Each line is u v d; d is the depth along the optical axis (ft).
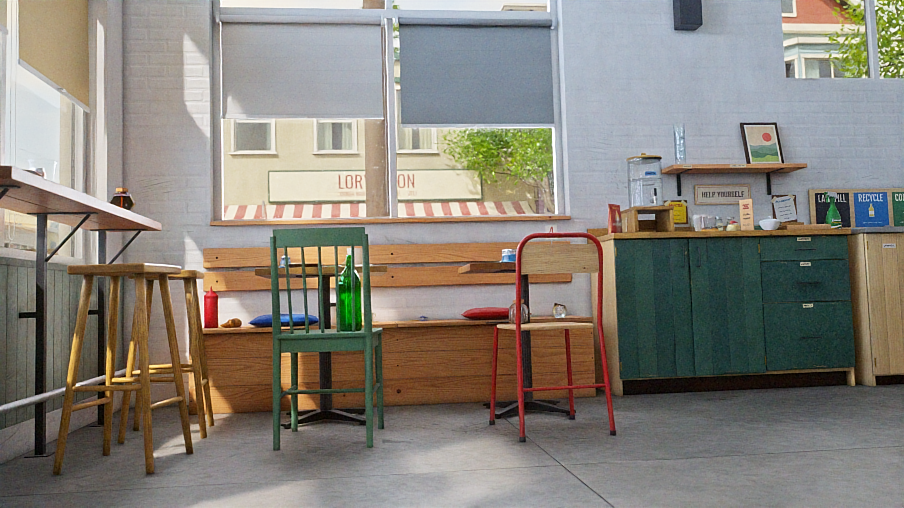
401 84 16.110
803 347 14.741
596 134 16.256
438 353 14.136
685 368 14.440
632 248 14.490
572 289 15.951
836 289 14.906
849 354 14.839
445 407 13.579
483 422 11.845
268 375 13.756
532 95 16.419
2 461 9.730
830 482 7.613
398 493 7.675
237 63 15.750
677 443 9.779
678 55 16.600
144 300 9.241
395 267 15.559
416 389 14.042
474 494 7.551
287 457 9.613
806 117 16.841
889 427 10.451
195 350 11.286
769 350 14.657
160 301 14.980
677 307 14.508
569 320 14.384
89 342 12.970
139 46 15.289
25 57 11.316
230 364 13.694
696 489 7.495
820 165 16.796
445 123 16.154
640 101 16.423
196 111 15.326
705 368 14.485
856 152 16.918
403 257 15.507
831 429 10.428
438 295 15.619
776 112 16.767
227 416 13.260
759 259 14.768
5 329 9.905
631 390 14.523
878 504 6.802
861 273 14.978
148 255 15.017
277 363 10.234
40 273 10.359
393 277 15.452
